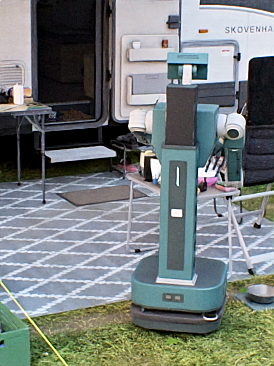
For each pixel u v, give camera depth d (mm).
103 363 3862
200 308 4099
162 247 4109
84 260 5166
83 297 4619
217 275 4248
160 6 6898
